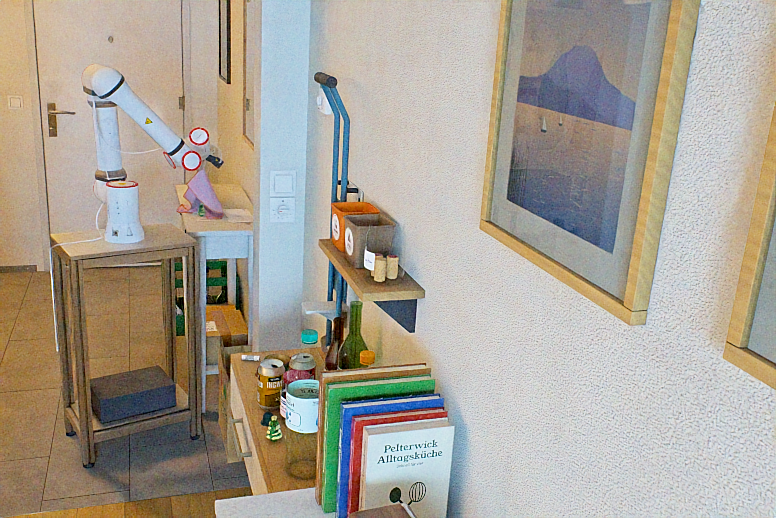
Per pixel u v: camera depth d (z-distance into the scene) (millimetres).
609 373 931
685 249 793
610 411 932
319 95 2230
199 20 4908
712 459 767
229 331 3464
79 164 4953
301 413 1552
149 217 5190
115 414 3032
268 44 2386
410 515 1178
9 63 4656
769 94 681
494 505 1254
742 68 710
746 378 720
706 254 764
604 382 942
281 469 1634
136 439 3191
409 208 1590
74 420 3041
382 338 1802
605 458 946
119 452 3091
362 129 1895
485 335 1262
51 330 4185
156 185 5140
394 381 1391
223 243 3233
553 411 1062
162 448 3138
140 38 4837
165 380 3170
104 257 2778
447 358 1423
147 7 4795
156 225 3149
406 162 1597
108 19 4749
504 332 1196
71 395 3133
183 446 3162
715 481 764
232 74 4283
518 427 1163
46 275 5008
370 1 1793
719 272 748
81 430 2921
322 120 2291
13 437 3150
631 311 850
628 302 853
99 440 2968
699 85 765
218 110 5050
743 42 708
